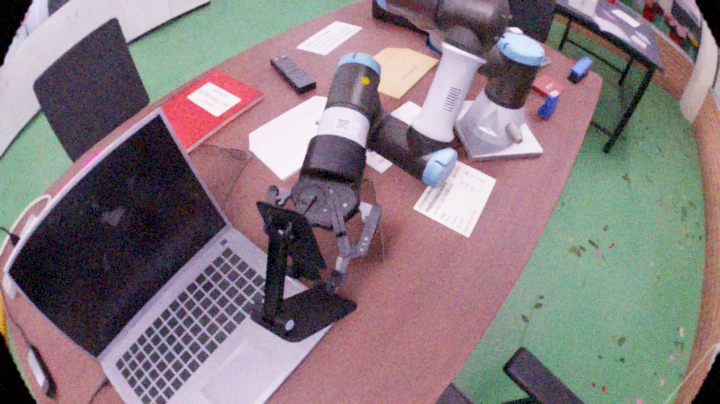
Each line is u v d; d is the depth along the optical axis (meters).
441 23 0.379
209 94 0.730
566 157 0.670
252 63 0.840
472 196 0.592
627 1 4.279
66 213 0.295
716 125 1.577
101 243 0.344
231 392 0.368
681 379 0.886
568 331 1.149
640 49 1.251
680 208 1.562
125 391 0.341
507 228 0.555
